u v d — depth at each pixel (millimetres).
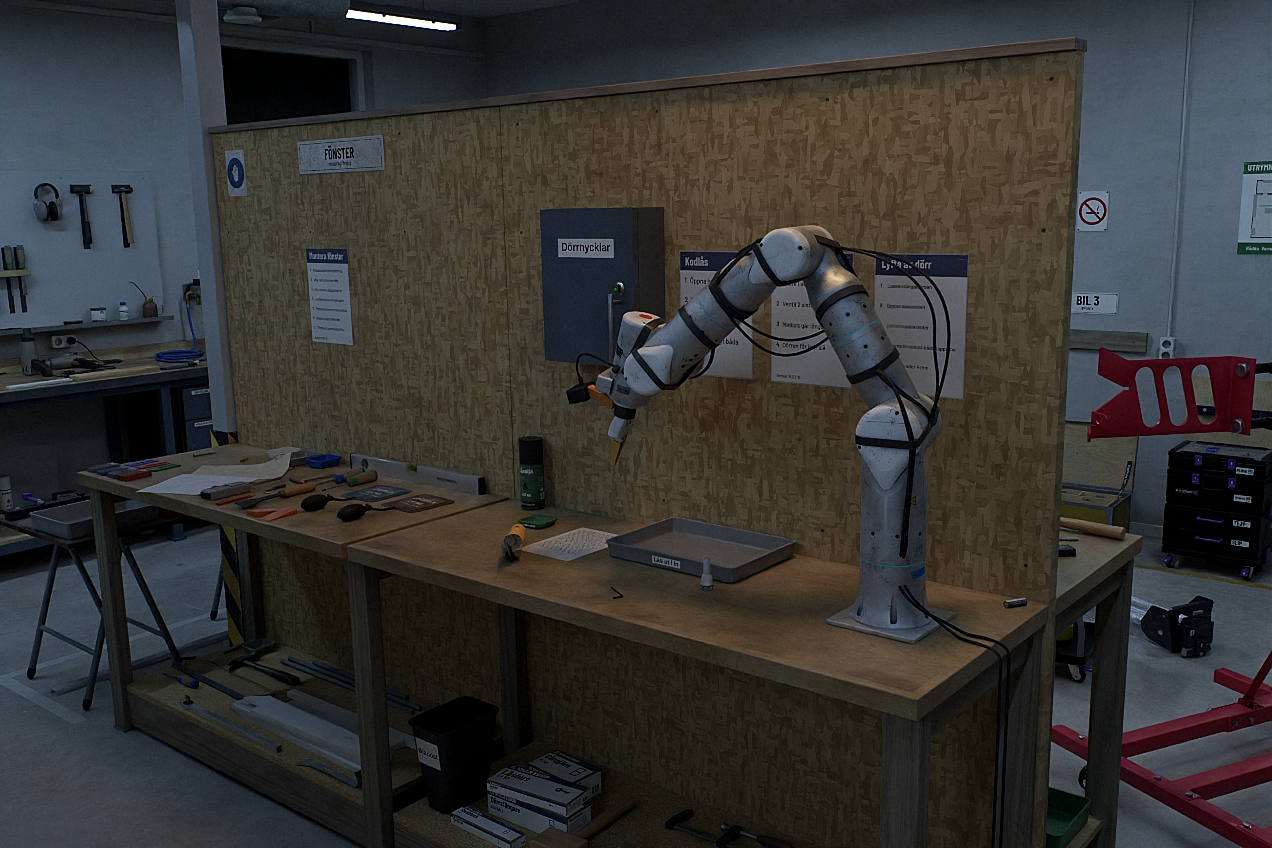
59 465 6302
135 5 6351
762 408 2729
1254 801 3314
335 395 3777
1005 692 2404
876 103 2427
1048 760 2495
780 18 6772
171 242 6655
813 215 2563
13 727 3945
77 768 3644
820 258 2261
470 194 3234
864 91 2440
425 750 2981
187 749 3679
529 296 3152
